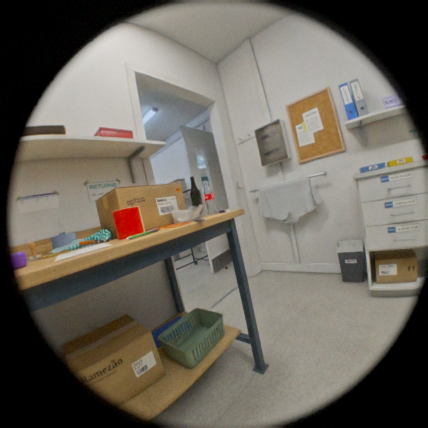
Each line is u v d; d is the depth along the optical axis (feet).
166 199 3.032
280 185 6.296
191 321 3.596
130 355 2.279
